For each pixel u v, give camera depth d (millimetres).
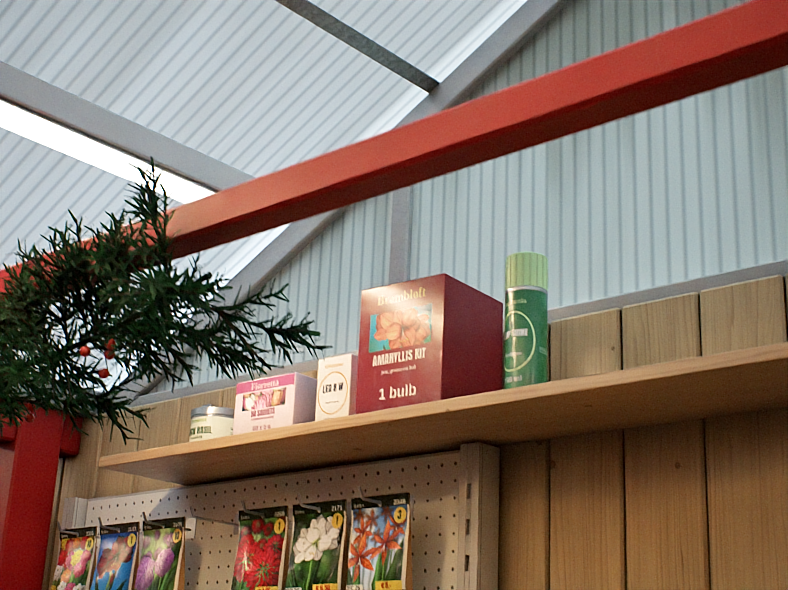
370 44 2014
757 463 1523
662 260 1750
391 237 2113
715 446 1567
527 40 2041
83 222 2141
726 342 1597
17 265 1412
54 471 2436
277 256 2295
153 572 2089
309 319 2215
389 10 1977
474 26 2059
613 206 1833
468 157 1014
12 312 1322
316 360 2147
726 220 1698
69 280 1247
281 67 2001
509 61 2057
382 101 2131
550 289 1869
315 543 1862
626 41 1902
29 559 2360
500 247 1959
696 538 1551
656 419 1602
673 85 886
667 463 1607
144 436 2373
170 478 2167
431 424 1685
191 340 1184
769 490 1503
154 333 1159
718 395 1475
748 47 838
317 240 2259
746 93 1732
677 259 1733
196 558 2137
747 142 1709
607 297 1775
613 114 932
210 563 2109
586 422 1635
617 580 1608
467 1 2012
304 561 1858
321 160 1105
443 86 2121
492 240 1974
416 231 2094
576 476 1694
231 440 1885
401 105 2153
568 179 1904
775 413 1525
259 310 2315
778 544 1477
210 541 2124
